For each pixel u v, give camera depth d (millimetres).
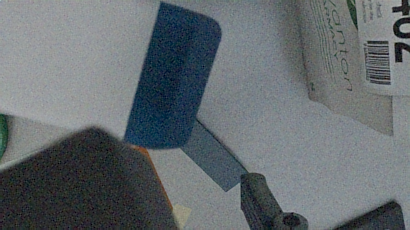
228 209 285
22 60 89
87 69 92
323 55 211
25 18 87
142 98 97
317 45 214
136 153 57
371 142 286
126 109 97
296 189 288
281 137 273
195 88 102
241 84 257
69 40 90
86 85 94
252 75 256
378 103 177
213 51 102
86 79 93
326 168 287
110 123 97
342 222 305
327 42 203
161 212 53
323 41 206
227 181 275
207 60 101
